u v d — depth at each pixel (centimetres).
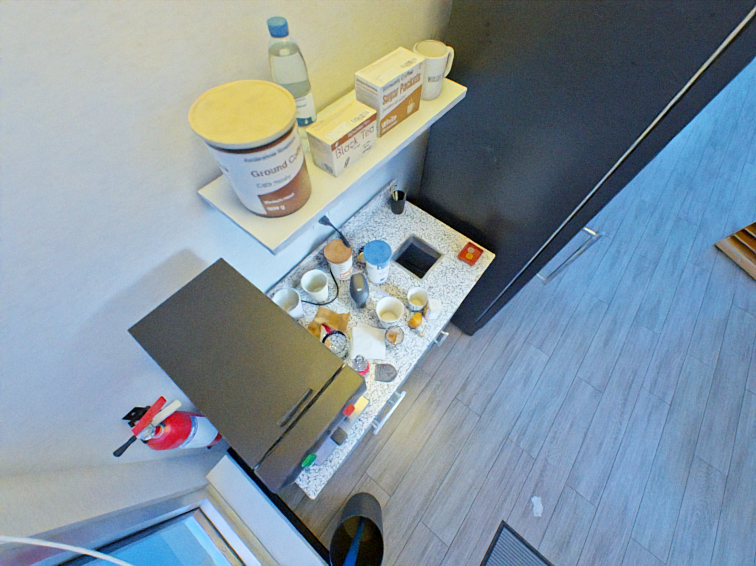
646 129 64.4
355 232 118.3
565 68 64.9
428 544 144.2
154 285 62.8
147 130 46.0
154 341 51.8
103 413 72.0
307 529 144.6
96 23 35.8
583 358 189.7
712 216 250.5
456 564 141.1
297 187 51.6
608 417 173.9
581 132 71.5
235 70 51.1
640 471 161.7
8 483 60.3
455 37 74.4
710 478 161.4
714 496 157.6
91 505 70.1
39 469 66.6
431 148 103.9
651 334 199.0
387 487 154.2
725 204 257.5
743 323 205.2
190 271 68.1
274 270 93.9
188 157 53.2
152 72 42.5
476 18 68.8
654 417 174.8
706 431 172.3
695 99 55.8
